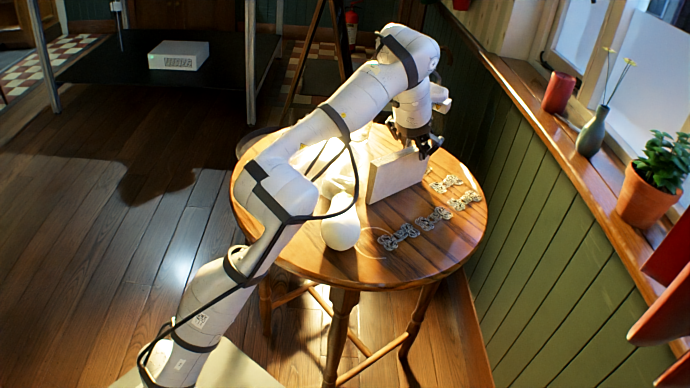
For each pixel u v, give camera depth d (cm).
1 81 288.3
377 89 59.4
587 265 81.9
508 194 125.3
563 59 117.0
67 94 274.6
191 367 63.4
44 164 205.9
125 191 195.9
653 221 64.3
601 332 73.7
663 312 37.3
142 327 138.0
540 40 127.5
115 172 207.1
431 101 79.2
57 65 318.2
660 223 68.3
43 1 344.8
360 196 92.6
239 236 180.6
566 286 89.0
